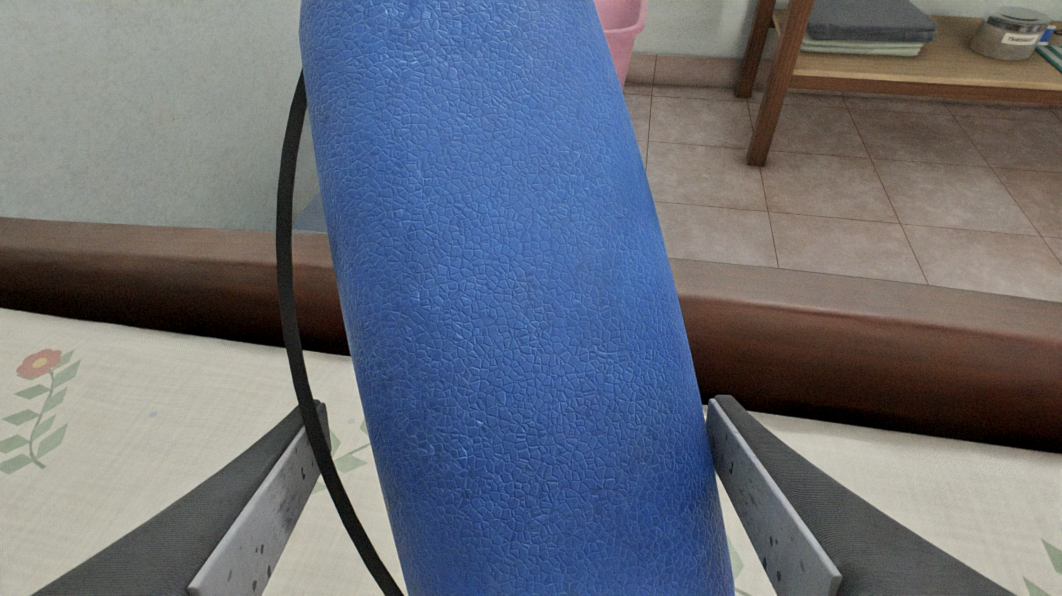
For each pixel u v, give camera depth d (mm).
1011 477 339
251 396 387
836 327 365
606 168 98
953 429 412
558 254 93
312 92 97
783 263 1263
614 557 90
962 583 66
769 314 367
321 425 108
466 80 94
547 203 94
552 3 100
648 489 93
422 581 90
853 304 363
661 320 99
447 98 92
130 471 348
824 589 70
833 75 1366
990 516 321
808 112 1774
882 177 1505
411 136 91
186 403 383
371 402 93
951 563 69
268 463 89
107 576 66
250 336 492
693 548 95
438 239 90
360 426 369
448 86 93
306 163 1182
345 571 304
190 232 461
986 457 354
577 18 103
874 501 328
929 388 387
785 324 371
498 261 91
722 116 1763
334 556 310
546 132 95
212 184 921
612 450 91
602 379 92
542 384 90
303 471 99
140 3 752
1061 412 381
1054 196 1432
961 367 369
